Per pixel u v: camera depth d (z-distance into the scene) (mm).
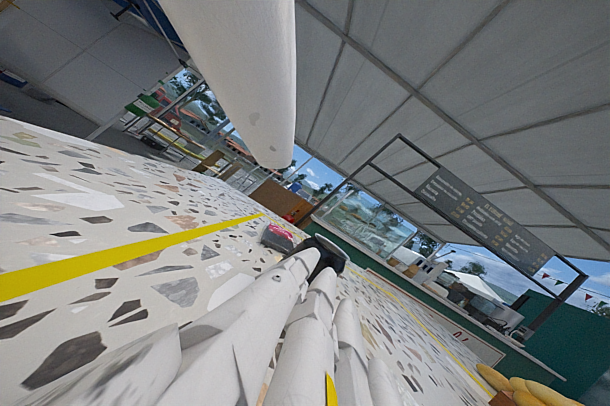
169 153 2997
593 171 1161
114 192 151
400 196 3090
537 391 205
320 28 1429
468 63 1037
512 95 1039
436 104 1448
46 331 57
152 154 2246
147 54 1420
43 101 1621
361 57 1455
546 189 1568
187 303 96
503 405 202
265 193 1847
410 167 2290
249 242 229
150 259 108
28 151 134
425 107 1529
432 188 1280
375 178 3029
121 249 102
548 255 1410
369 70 1505
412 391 144
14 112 1129
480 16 829
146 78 1426
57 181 123
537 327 1438
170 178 278
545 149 1224
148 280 95
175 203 204
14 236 76
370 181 3218
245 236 240
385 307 334
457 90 1226
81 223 103
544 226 1925
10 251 71
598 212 1435
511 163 1531
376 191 3428
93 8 1367
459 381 220
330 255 121
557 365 1350
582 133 1004
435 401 150
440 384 183
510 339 1214
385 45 1247
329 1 1211
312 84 1978
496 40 870
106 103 1406
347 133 2389
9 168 108
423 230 3685
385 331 226
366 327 203
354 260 998
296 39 1619
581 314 1464
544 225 1933
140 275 95
